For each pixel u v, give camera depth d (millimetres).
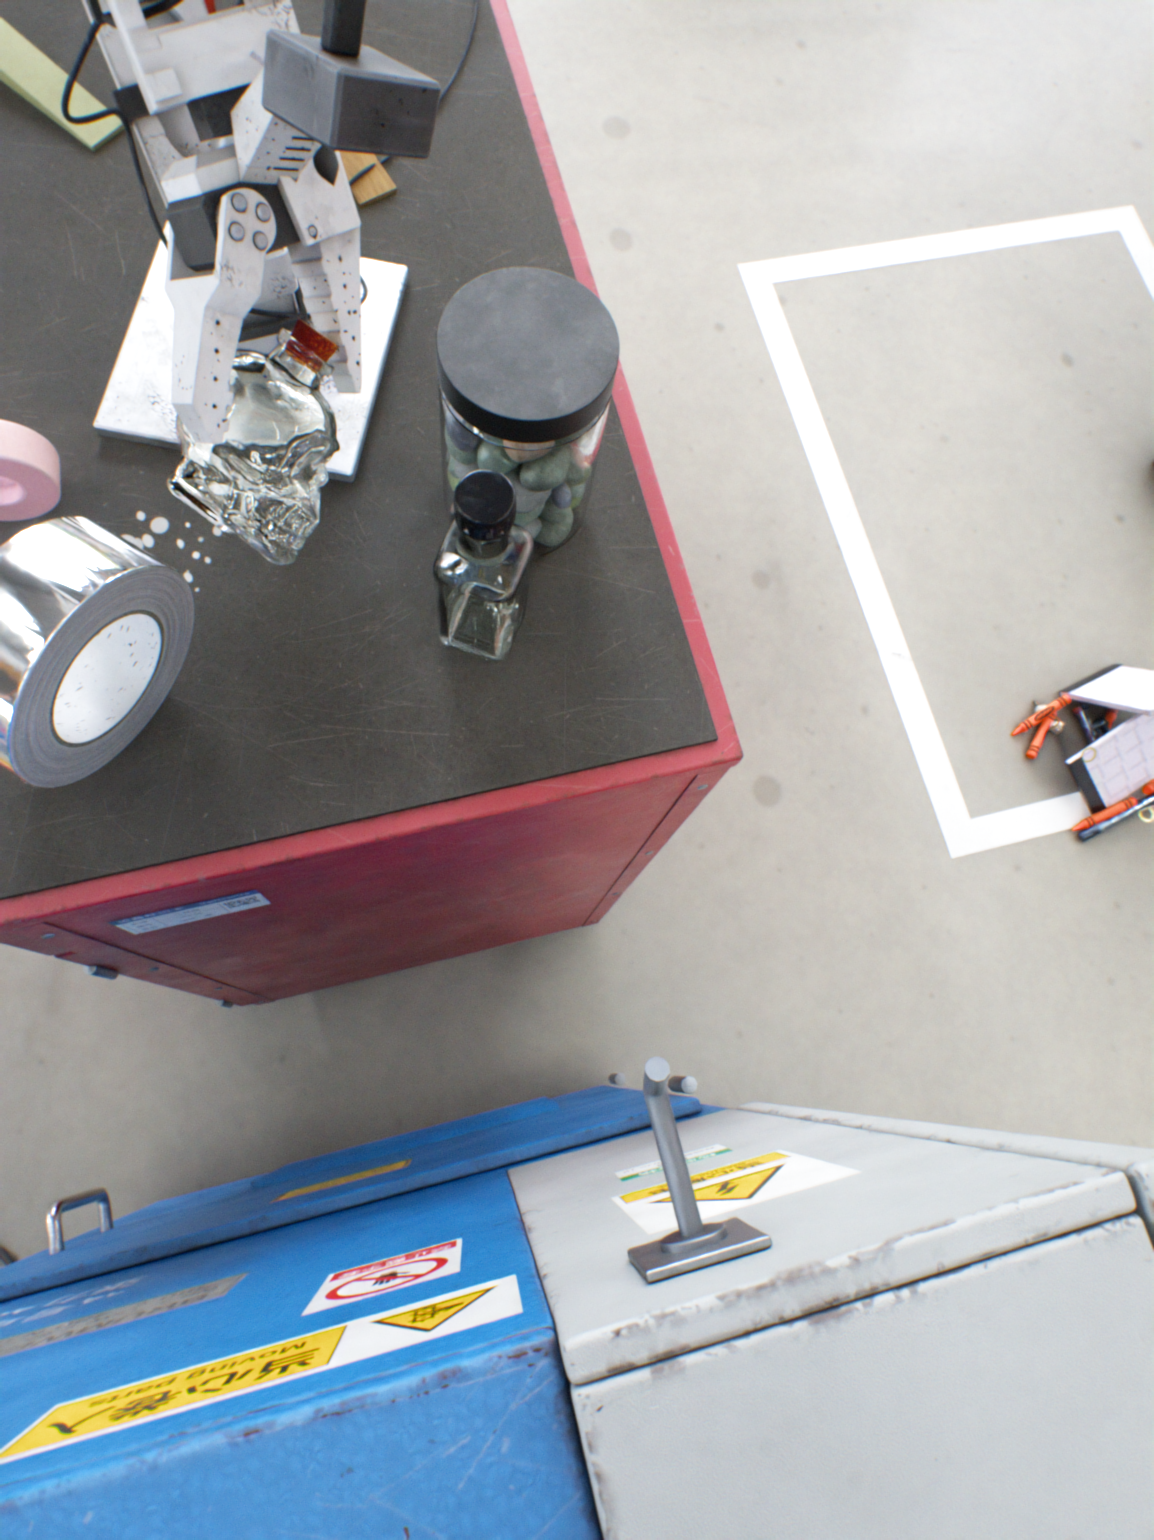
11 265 663
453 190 708
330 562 619
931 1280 276
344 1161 1013
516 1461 264
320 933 844
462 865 716
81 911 561
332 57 312
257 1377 305
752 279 1774
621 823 714
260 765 579
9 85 703
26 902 551
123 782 571
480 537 483
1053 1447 265
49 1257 803
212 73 355
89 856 557
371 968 1168
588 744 597
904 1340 270
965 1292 275
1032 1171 313
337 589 614
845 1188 360
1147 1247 282
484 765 589
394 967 1216
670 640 621
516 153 721
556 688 606
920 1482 261
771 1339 268
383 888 725
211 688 590
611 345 502
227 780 575
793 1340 268
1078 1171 298
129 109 474
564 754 595
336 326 422
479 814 584
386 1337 314
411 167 711
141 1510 255
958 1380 268
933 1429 265
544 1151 733
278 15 355
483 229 700
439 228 697
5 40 698
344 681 598
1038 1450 265
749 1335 269
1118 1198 285
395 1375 272
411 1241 497
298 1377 295
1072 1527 260
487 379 491
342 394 640
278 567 615
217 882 575
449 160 715
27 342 648
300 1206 711
